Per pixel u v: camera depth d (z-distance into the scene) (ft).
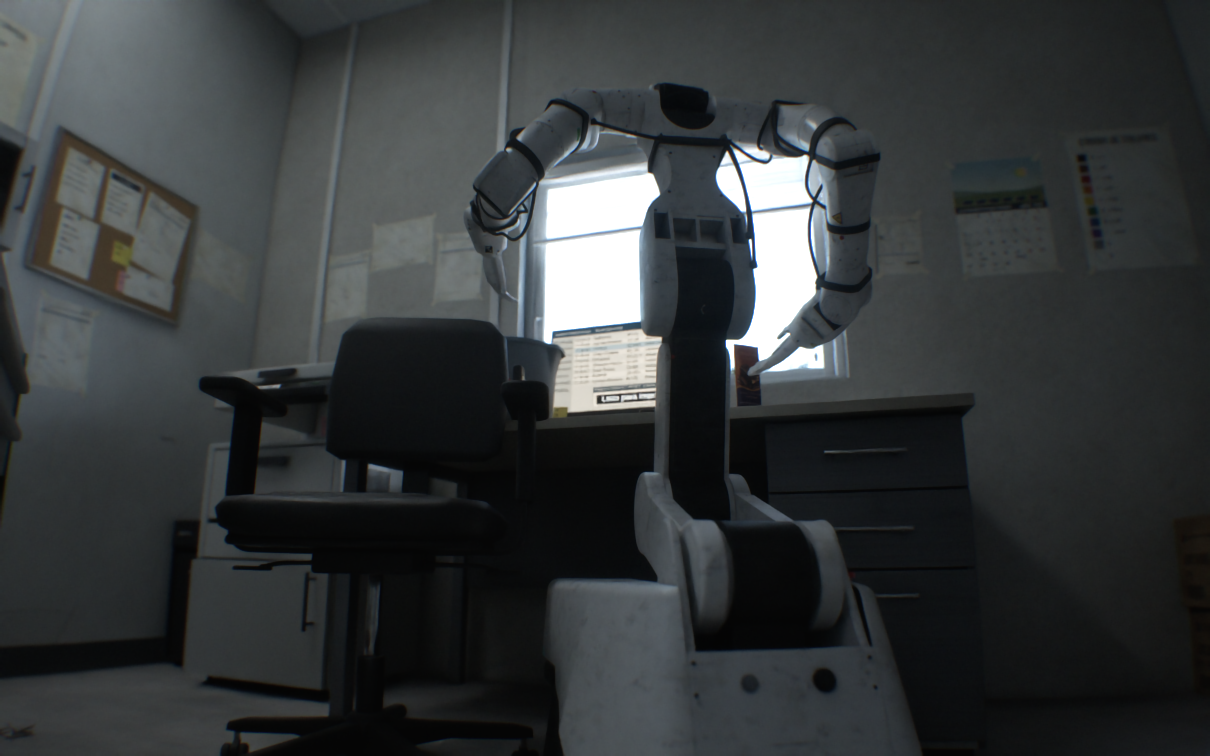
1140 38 7.268
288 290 10.094
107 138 7.777
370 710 4.026
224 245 9.593
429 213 9.632
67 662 6.902
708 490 4.224
